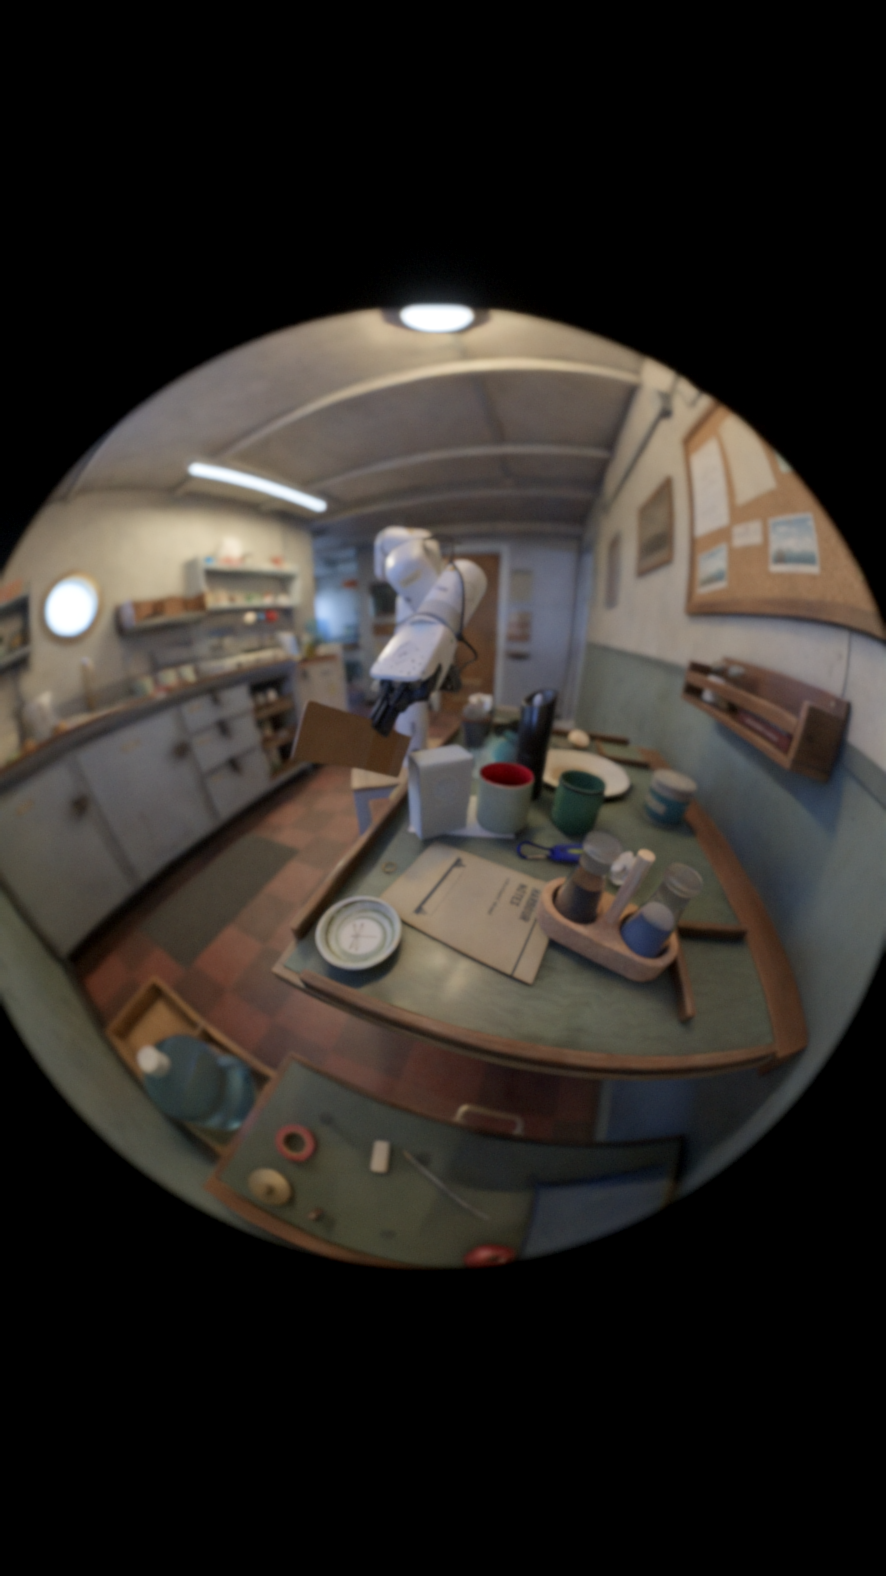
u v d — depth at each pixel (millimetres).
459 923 339
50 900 624
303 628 2615
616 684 1334
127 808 1010
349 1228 129
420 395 723
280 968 286
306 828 1715
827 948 144
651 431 473
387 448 1208
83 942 782
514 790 439
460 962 298
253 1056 662
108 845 932
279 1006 826
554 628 2993
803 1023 125
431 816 462
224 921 1102
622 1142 236
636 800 573
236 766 1573
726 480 261
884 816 90
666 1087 335
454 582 396
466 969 291
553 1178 201
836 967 115
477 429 1009
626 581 1145
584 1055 184
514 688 3467
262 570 1846
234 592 1809
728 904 316
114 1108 188
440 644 375
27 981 243
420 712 821
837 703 171
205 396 356
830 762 192
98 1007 608
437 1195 197
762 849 331
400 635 414
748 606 339
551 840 474
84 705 1025
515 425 932
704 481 342
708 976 237
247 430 748
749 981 211
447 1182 217
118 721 905
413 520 2550
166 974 840
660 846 443
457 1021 242
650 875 389
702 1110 209
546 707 486
